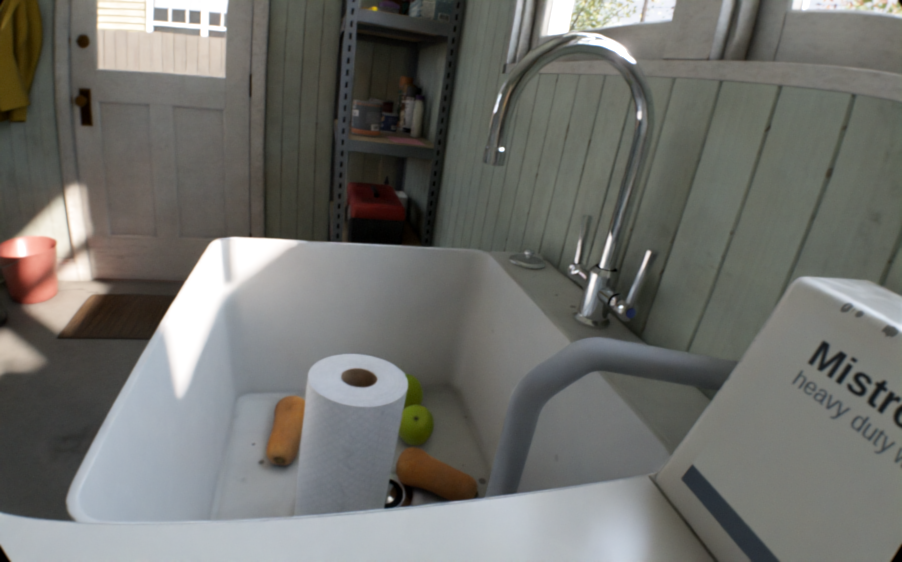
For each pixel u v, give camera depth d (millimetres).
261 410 805
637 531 244
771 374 236
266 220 2335
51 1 1662
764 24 478
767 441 227
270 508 620
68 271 2144
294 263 773
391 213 1720
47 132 1883
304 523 221
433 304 871
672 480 271
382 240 1758
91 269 2193
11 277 1806
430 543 222
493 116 483
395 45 2114
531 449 638
